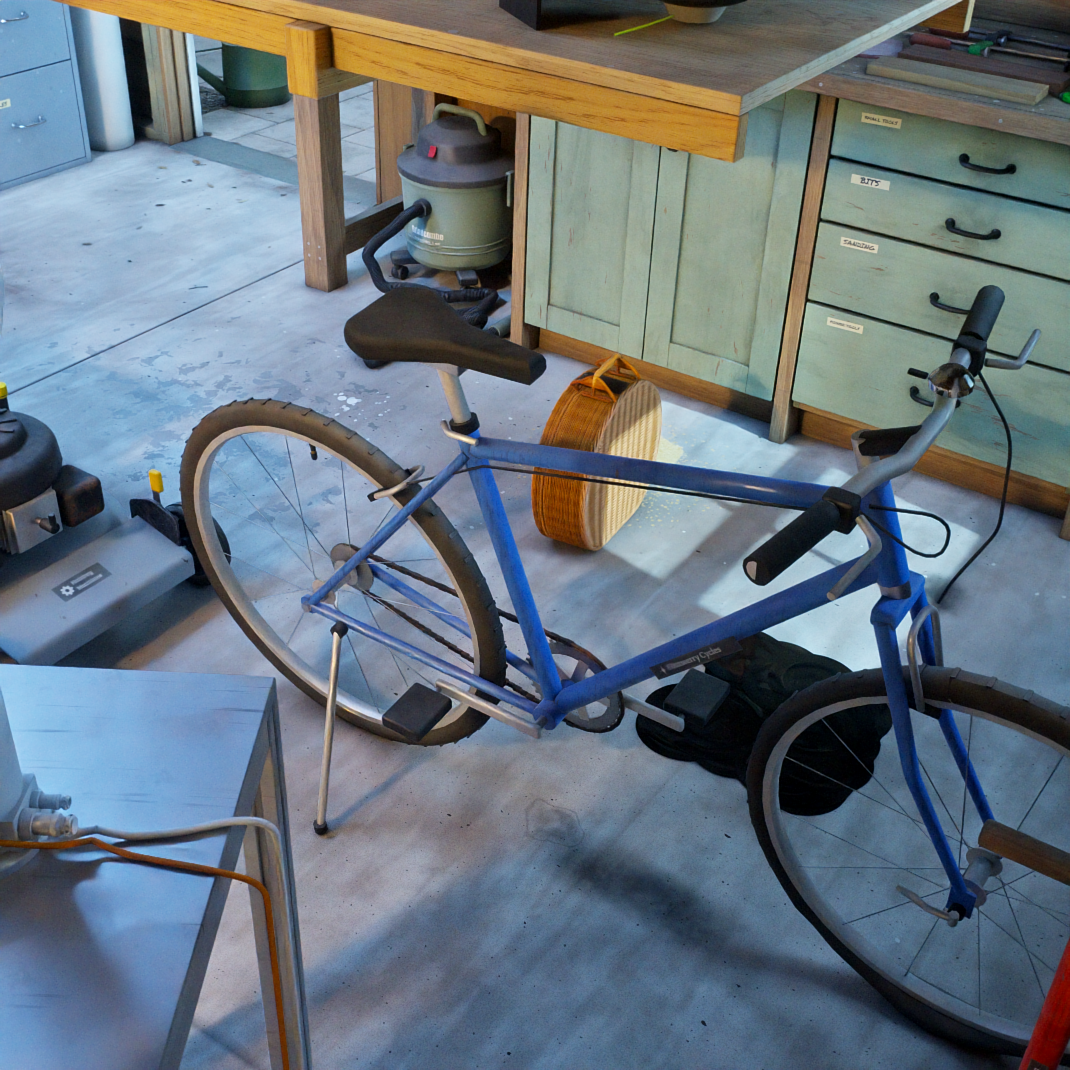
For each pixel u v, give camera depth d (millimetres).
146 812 1139
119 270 4023
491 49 1164
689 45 1174
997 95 2623
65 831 1082
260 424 2058
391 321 1746
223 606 2695
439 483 1862
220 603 2703
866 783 2341
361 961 2000
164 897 1065
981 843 1393
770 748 1812
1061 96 2643
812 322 3101
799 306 3100
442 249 3871
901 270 2923
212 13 1324
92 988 993
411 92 4084
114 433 3238
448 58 1193
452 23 1209
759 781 1863
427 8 1252
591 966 2006
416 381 3508
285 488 3062
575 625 2682
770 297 3132
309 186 3789
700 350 3317
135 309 3806
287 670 2438
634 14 1259
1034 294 2785
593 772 2343
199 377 3486
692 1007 1953
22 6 4357
